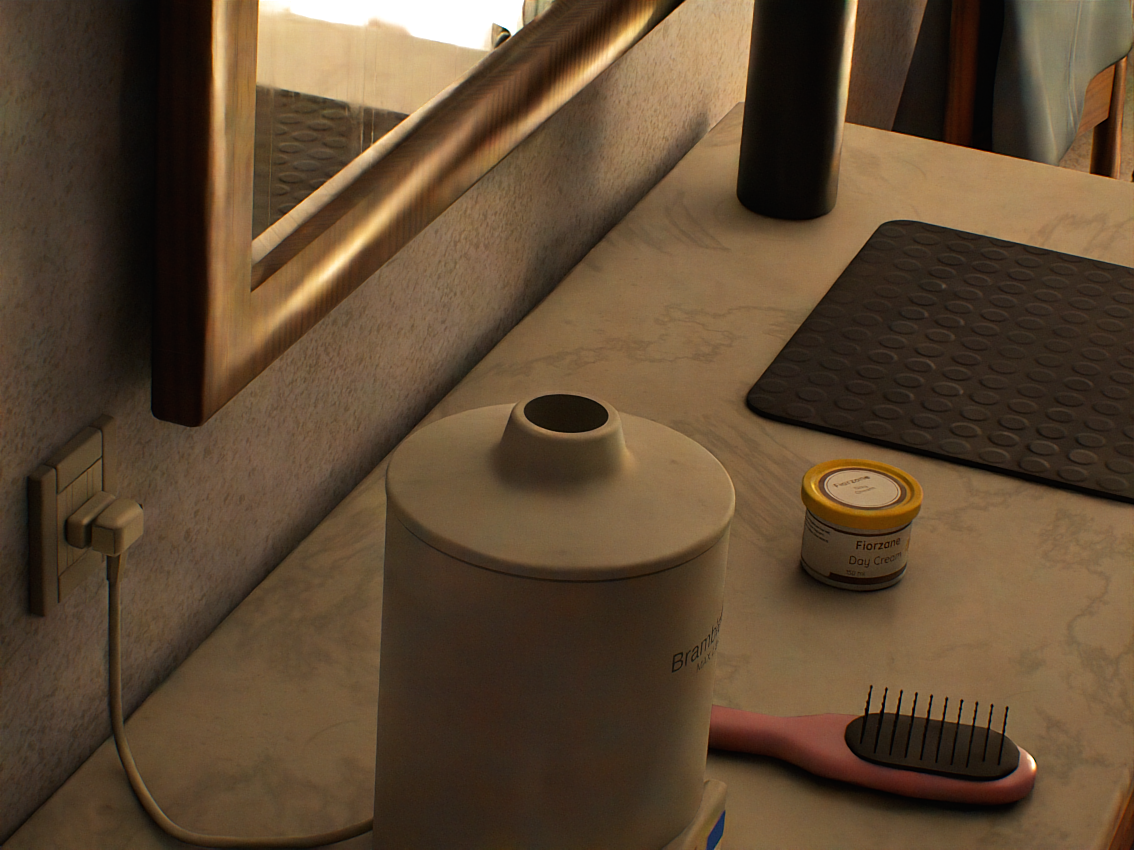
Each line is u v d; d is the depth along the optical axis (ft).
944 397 6.594
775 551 5.980
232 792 5.124
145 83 4.982
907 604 5.832
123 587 5.330
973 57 9.368
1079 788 5.304
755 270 7.150
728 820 5.153
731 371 6.669
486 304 6.789
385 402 6.337
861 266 7.175
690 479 4.619
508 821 4.588
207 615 5.705
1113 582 5.959
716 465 4.688
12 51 4.539
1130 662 5.694
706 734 4.738
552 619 4.427
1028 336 6.898
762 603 5.800
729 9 8.074
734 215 7.428
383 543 5.904
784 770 5.299
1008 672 5.635
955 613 5.814
